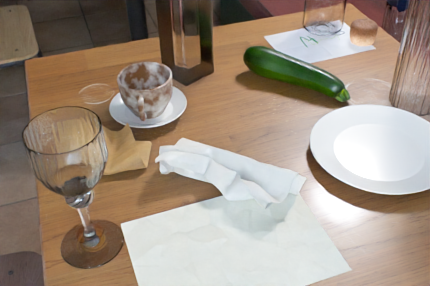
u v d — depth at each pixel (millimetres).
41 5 2954
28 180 1845
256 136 809
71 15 2847
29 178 1853
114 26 2735
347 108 831
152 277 611
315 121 834
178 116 824
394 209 685
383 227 662
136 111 819
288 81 900
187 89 914
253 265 621
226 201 703
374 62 968
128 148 766
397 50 999
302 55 993
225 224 672
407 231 656
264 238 652
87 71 967
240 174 719
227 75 945
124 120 828
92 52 1021
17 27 1755
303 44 1025
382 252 632
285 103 874
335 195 707
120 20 2787
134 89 864
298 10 1805
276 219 676
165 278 610
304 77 878
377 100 875
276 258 628
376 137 790
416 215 676
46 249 648
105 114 862
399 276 605
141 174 748
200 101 885
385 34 1049
